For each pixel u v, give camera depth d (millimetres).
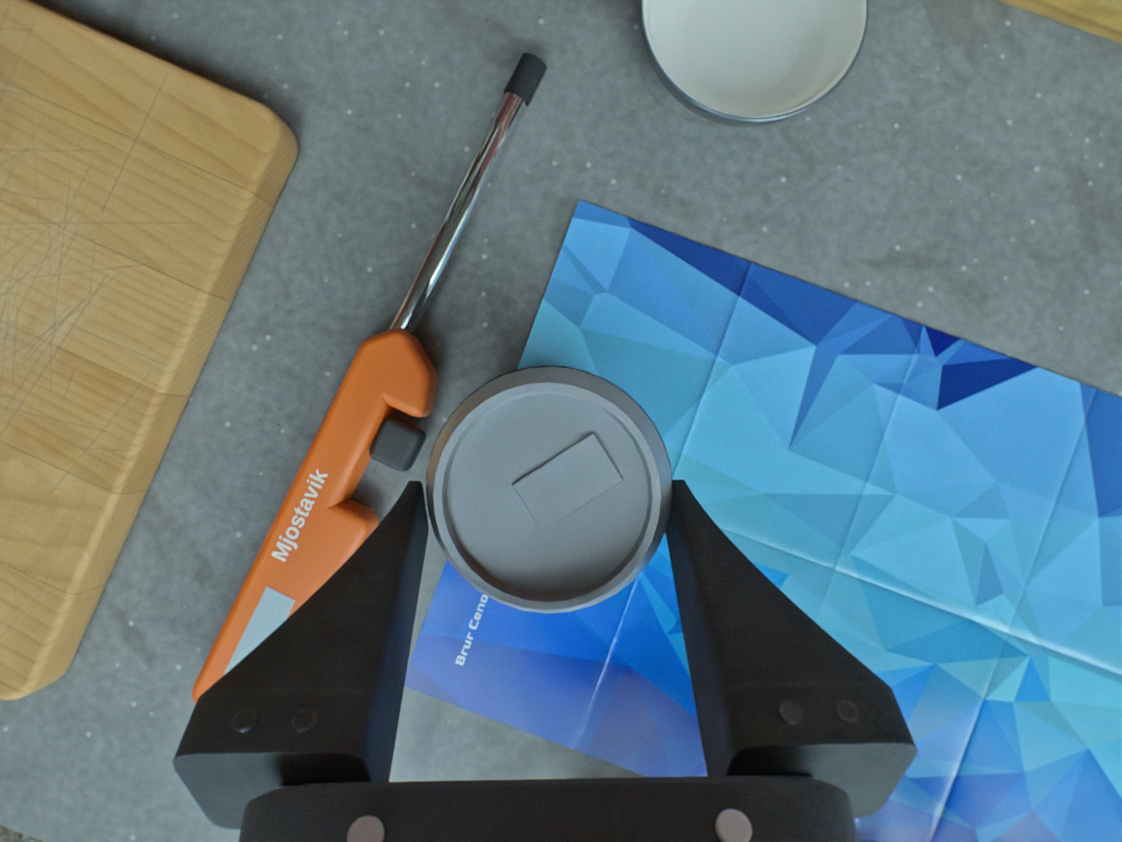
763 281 289
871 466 288
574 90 291
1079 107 289
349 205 292
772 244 290
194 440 291
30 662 269
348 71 292
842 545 287
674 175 290
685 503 183
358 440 270
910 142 289
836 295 288
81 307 270
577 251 289
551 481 176
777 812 116
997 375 287
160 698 291
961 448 287
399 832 112
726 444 288
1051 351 288
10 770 291
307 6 292
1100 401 287
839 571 287
